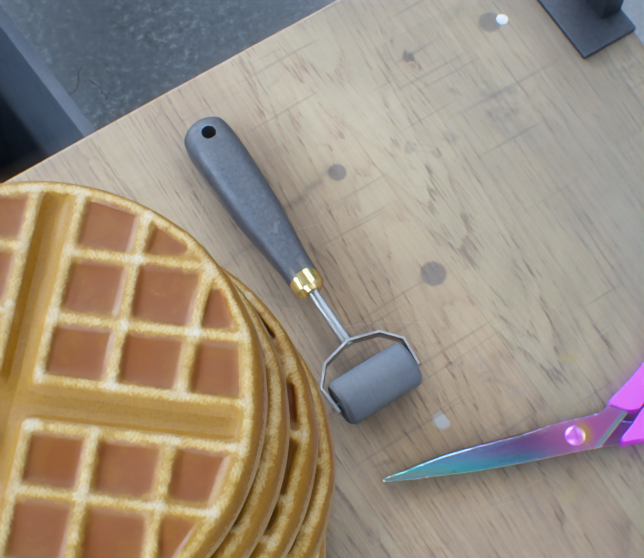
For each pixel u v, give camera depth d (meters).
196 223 0.843
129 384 0.532
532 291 0.833
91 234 0.558
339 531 0.783
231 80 0.875
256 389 0.530
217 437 0.525
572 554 0.782
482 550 0.782
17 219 0.562
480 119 0.870
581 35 0.887
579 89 0.879
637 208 0.853
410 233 0.844
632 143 0.867
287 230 0.819
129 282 0.548
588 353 0.821
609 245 0.844
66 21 1.855
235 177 0.826
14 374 0.539
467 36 0.889
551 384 0.815
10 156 1.710
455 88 0.877
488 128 0.868
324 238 0.841
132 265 0.551
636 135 0.869
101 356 0.538
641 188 0.857
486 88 0.877
